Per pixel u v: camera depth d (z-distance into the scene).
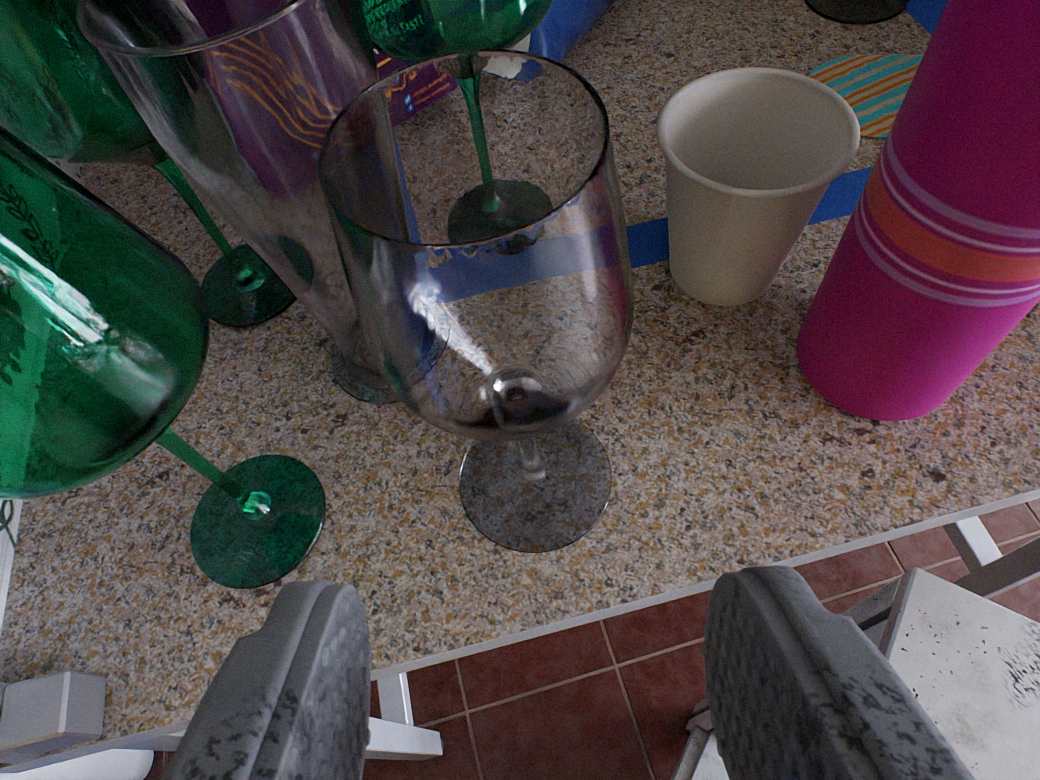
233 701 0.080
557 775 0.984
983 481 0.297
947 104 0.194
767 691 0.091
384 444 0.345
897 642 0.291
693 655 1.045
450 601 0.299
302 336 0.389
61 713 0.268
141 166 0.492
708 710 0.807
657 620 1.079
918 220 0.223
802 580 0.101
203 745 0.074
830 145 0.308
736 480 0.312
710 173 0.361
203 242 0.441
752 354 0.346
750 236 0.304
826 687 0.081
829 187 0.398
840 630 0.089
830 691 0.080
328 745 0.091
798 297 0.360
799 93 0.313
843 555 1.095
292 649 0.088
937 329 0.251
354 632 0.109
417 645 0.291
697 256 0.333
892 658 0.288
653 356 0.352
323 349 0.382
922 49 0.453
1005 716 0.272
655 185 0.417
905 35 0.463
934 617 0.294
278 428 0.358
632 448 0.327
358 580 0.309
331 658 0.092
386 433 0.348
